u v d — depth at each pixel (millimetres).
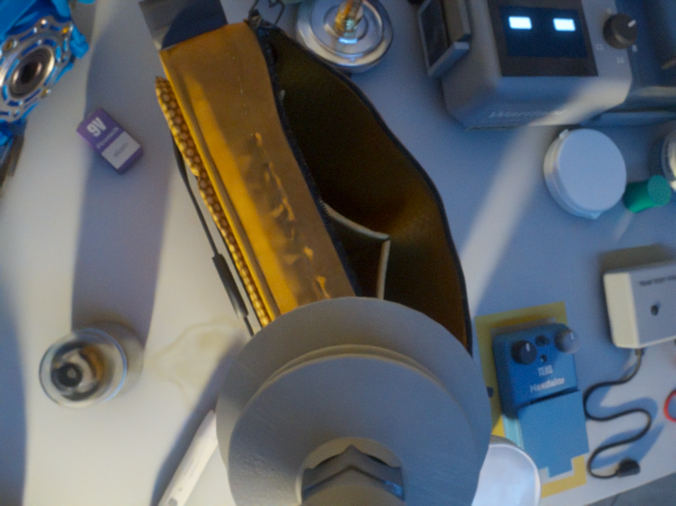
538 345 432
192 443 378
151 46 410
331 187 378
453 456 72
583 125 483
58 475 364
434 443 71
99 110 380
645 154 512
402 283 351
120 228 392
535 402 430
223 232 256
